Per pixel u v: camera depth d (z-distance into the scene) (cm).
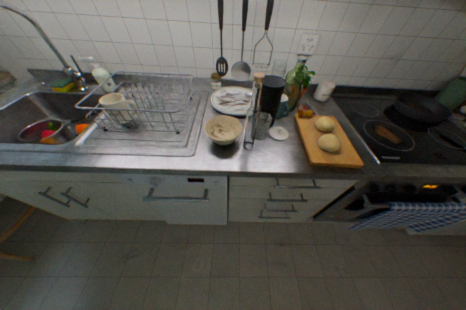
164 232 121.0
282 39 75.9
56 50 69.7
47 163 52.9
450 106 87.2
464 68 80.3
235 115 72.8
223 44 77.5
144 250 112.7
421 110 86.2
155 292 98.6
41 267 103.6
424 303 101.9
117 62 83.8
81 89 81.9
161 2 65.8
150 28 72.6
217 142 57.3
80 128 76.5
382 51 79.8
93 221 123.4
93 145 59.4
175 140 63.1
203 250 114.6
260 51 79.8
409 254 120.0
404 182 64.6
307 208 93.9
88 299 95.0
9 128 72.0
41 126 79.1
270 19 64.8
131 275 103.4
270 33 74.0
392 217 77.2
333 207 86.4
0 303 92.0
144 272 104.7
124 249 112.5
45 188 73.8
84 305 93.3
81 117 79.0
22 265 103.8
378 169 58.7
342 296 102.1
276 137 65.6
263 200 84.7
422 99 88.9
